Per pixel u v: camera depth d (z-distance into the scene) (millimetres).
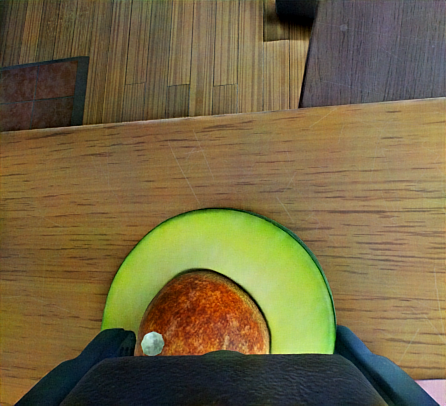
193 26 1034
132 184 144
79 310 140
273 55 947
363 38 422
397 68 405
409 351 107
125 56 1080
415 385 63
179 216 89
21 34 1218
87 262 143
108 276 139
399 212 116
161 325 74
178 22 1051
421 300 109
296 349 78
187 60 1017
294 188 126
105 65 1094
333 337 74
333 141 126
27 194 158
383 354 109
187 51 1023
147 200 141
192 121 143
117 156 149
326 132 127
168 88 1015
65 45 1155
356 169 122
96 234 144
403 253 113
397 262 113
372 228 117
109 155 150
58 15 1189
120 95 1057
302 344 77
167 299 78
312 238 121
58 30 1176
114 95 1063
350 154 123
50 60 1147
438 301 108
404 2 417
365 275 115
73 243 147
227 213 83
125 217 142
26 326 145
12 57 1208
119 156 149
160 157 143
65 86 1107
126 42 1089
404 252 113
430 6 408
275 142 132
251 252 81
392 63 407
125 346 89
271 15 973
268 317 80
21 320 146
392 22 417
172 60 1031
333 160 125
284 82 923
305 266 75
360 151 123
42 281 147
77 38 1147
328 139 126
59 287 144
